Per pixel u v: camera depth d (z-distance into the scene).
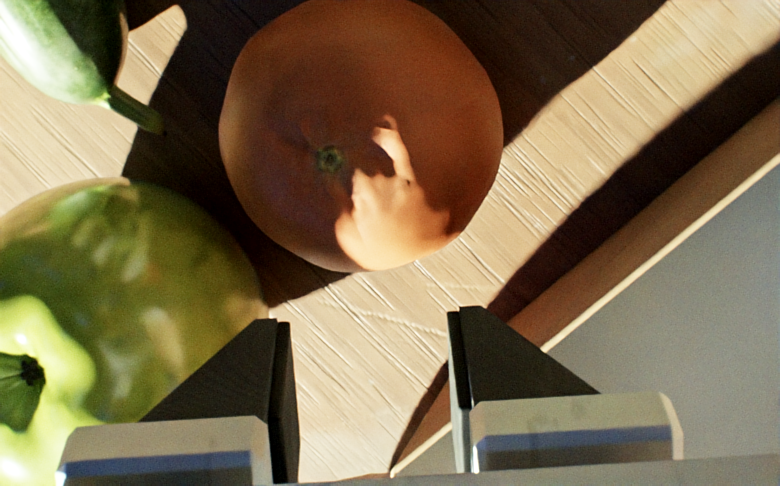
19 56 0.386
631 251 0.348
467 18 0.387
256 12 0.400
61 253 0.360
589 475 0.197
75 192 0.377
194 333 0.364
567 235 0.396
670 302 0.392
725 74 0.376
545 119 0.389
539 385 0.228
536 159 0.392
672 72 0.379
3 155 0.429
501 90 0.390
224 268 0.378
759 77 0.374
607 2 0.378
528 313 0.388
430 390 0.416
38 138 0.425
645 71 0.380
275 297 0.420
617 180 0.389
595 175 0.390
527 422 0.209
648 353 0.397
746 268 0.385
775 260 0.383
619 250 0.362
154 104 0.414
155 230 0.369
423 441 0.348
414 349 0.414
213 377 0.238
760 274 0.385
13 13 0.377
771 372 0.391
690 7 0.374
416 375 0.416
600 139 0.387
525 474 0.198
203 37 0.406
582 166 0.390
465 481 0.197
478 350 0.241
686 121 0.381
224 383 0.235
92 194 0.375
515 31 0.385
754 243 0.383
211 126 0.411
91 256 0.360
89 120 0.420
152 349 0.358
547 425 0.208
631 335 0.397
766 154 0.320
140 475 0.206
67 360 0.356
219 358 0.244
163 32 0.408
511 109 0.391
